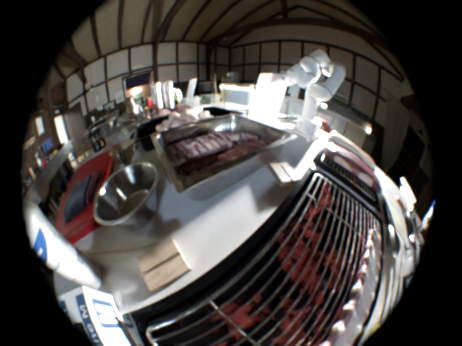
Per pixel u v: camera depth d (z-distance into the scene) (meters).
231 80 3.334
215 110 0.733
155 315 0.067
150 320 0.061
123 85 2.809
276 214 0.190
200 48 3.913
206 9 1.569
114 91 2.656
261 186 0.269
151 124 0.559
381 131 1.510
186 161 0.288
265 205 0.229
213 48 3.872
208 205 0.228
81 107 1.596
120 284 0.090
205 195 0.219
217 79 5.619
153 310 0.071
